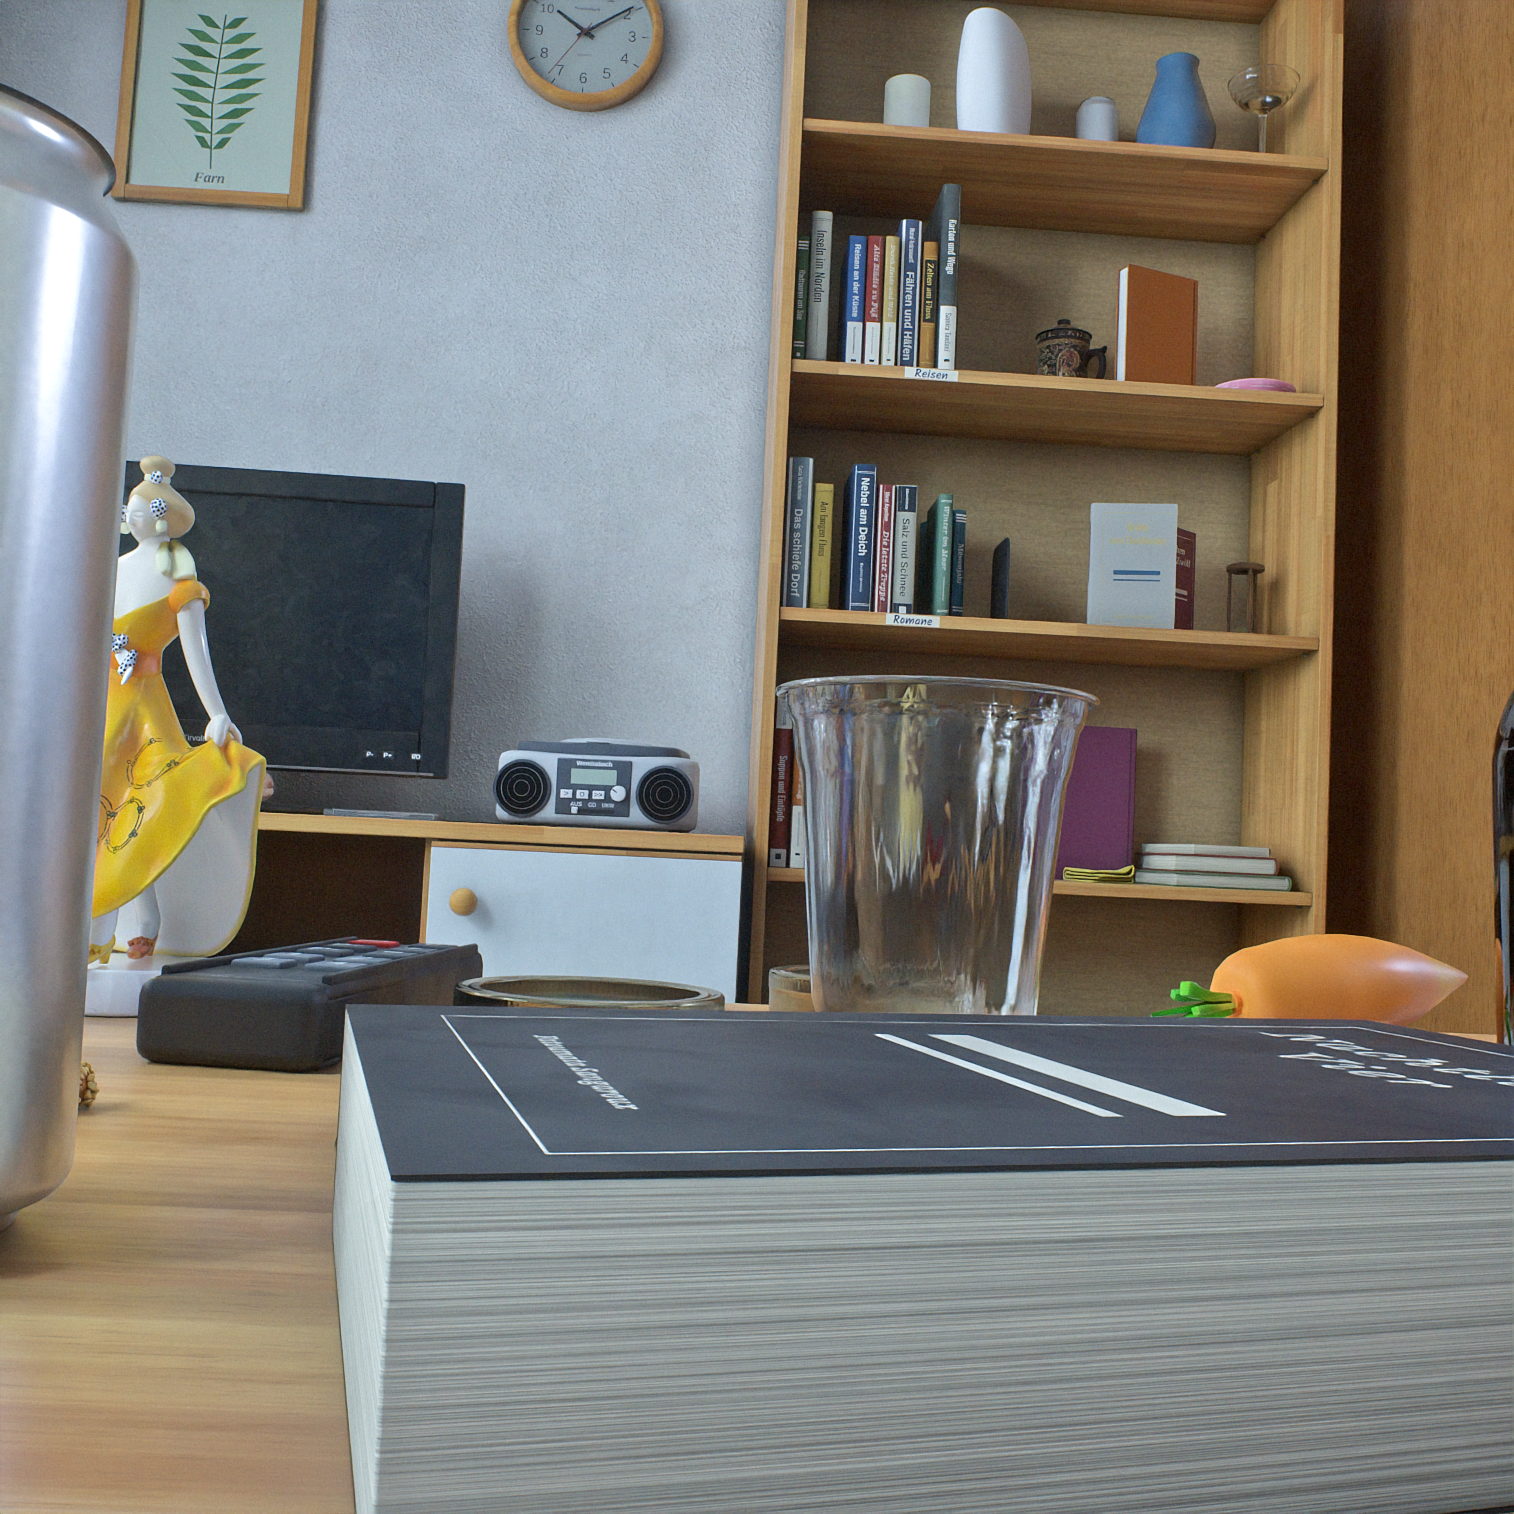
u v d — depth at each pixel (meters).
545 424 2.362
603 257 2.383
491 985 0.468
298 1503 0.139
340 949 0.487
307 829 1.889
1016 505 2.373
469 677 2.332
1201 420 2.218
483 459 2.354
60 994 0.221
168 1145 0.291
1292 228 2.267
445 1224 0.120
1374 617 2.231
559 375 2.368
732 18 2.418
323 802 2.310
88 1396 0.162
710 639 2.355
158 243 2.348
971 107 2.173
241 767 0.496
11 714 0.210
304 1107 0.338
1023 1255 0.135
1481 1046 0.251
